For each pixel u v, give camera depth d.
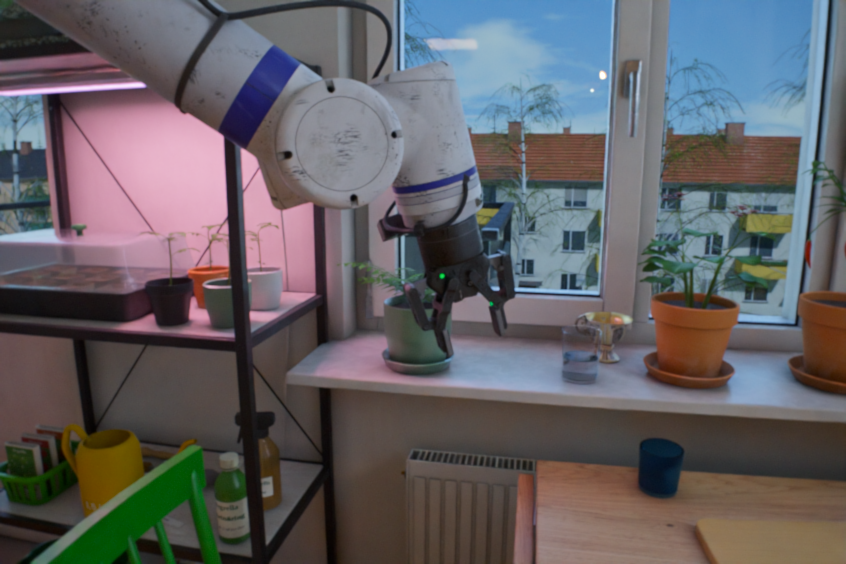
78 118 1.271
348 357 1.132
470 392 0.984
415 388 1.001
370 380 1.015
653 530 0.759
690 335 0.957
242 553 0.977
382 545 1.332
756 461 1.130
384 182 0.442
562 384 0.993
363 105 0.426
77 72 1.051
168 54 0.406
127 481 1.049
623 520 0.783
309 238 1.220
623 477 0.896
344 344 1.216
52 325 0.950
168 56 0.407
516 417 1.209
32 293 0.983
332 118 0.421
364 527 1.331
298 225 1.219
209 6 0.407
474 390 0.982
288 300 1.143
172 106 1.222
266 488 1.091
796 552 0.679
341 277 1.223
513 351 1.173
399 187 0.631
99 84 1.008
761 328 1.167
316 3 0.445
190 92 0.423
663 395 0.942
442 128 0.596
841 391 0.927
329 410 1.259
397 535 1.319
